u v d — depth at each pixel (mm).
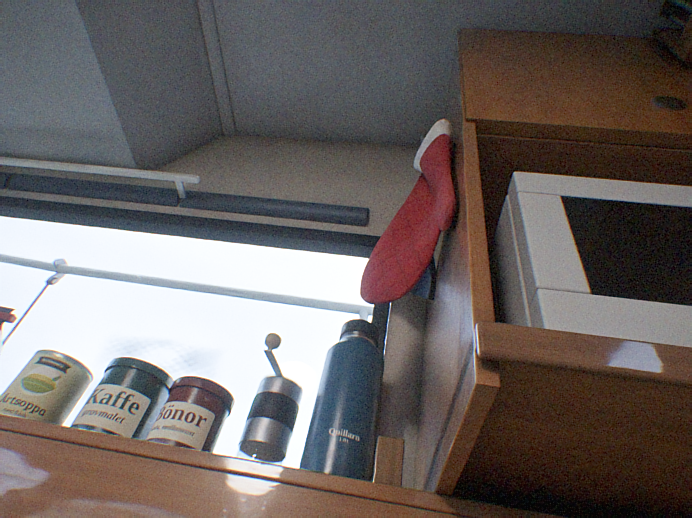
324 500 401
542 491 420
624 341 285
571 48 734
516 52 720
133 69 919
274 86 1037
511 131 544
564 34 791
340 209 945
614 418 319
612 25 849
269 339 588
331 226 939
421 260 531
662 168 540
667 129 519
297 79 1018
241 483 412
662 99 576
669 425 313
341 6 901
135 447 437
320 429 522
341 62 977
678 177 544
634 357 276
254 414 567
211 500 401
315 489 408
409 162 1052
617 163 545
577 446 354
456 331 388
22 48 881
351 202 980
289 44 967
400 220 624
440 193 535
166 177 946
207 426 527
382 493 405
